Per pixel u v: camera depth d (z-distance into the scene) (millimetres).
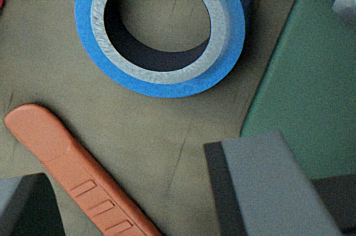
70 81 306
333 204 56
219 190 53
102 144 315
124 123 305
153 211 320
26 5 298
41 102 318
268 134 63
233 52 252
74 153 314
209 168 59
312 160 259
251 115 262
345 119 247
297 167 54
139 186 317
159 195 315
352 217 53
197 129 291
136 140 306
